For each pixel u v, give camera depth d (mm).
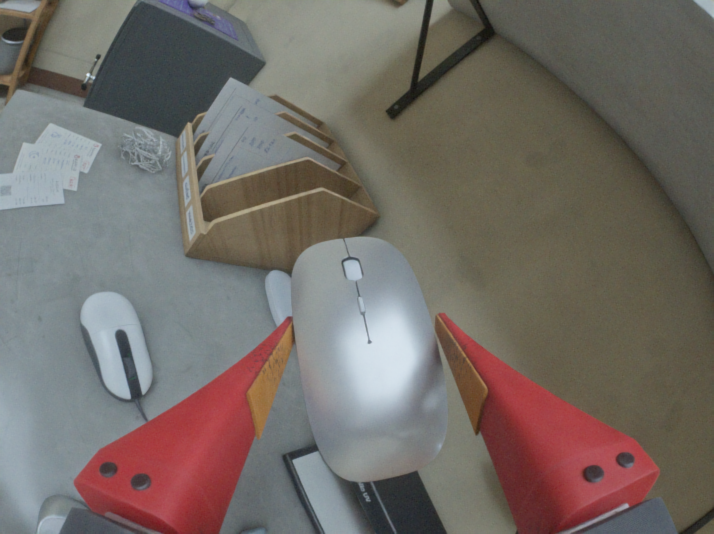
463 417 405
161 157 468
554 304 357
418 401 121
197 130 496
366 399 119
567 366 334
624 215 308
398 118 537
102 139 380
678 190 229
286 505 292
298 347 130
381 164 547
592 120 337
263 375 95
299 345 130
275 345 116
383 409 118
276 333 126
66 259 262
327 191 419
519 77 407
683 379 227
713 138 119
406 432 117
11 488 94
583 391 315
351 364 124
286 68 783
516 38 377
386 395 120
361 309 134
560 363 340
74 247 277
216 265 440
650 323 273
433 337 134
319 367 124
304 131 541
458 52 468
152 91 755
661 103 171
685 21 69
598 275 325
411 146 515
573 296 343
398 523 269
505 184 414
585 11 177
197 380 319
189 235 401
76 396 204
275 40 861
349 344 127
